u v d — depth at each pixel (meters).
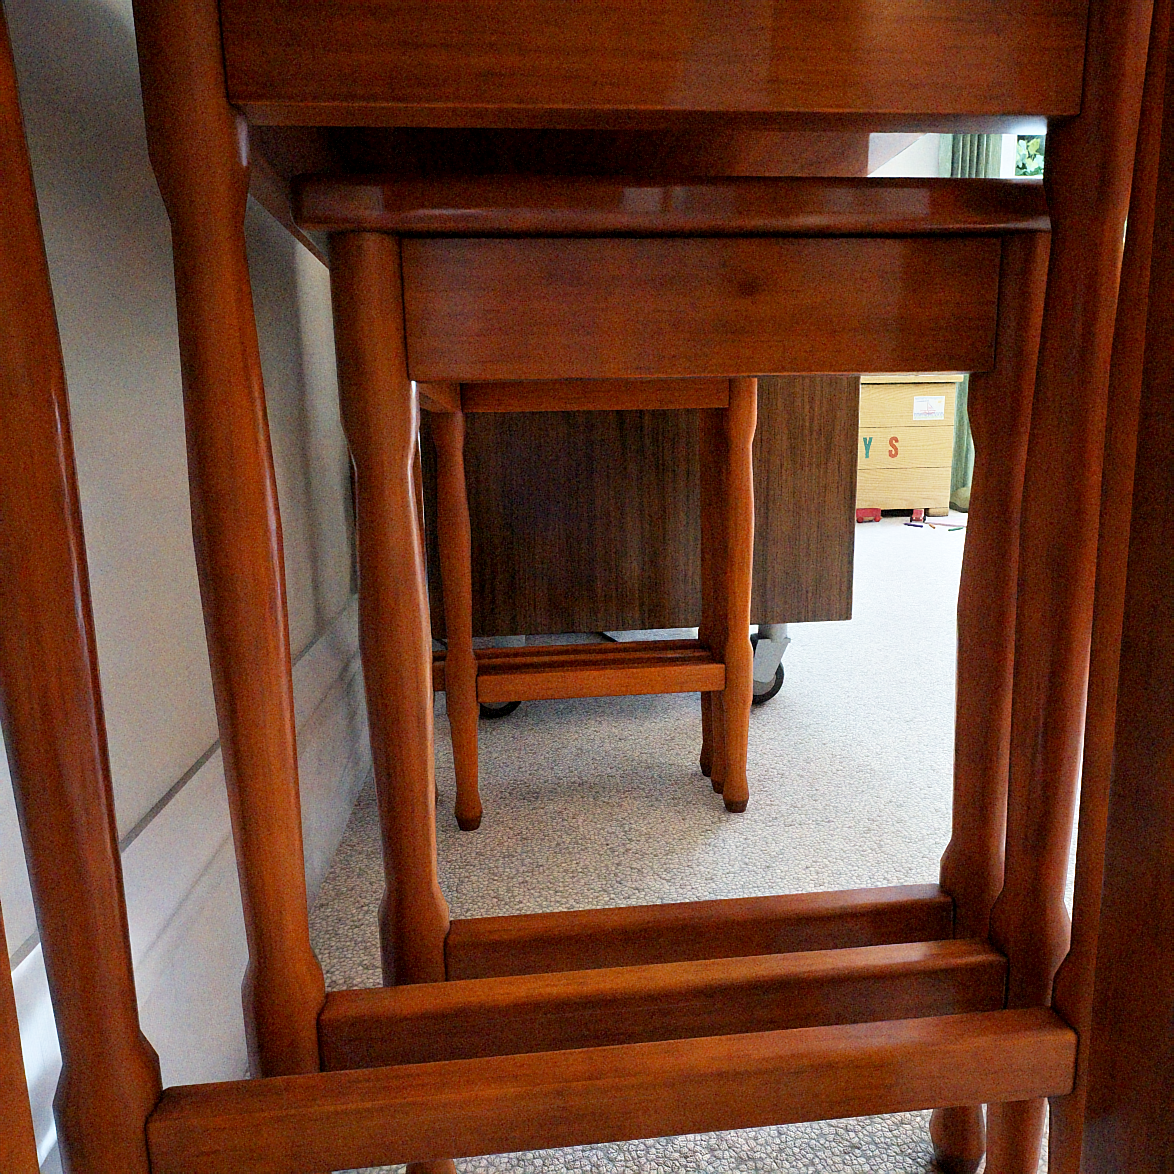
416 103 0.208
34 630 0.185
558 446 0.770
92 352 0.310
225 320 0.212
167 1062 0.309
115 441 0.325
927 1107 0.236
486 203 0.238
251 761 0.231
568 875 0.561
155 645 0.354
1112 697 0.222
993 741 0.292
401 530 0.261
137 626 0.338
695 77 0.213
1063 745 0.256
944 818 0.631
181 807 0.357
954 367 0.269
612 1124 0.227
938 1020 0.243
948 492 2.767
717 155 0.377
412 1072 0.228
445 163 0.379
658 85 0.212
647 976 0.266
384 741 0.270
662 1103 0.227
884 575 1.686
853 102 0.218
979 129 0.234
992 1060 0.236
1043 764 0.259
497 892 0.542
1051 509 0.245
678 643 0.692
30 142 0.274
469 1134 0.223
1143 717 0.146
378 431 0.252
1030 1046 0.236
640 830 0.623
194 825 0.363
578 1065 0.229
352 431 0.253
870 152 0.378
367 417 0.250
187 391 0.215
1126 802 0.152
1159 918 0.145
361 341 0.246
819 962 0.271
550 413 0.764
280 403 0.569
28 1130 0.144
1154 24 0.199
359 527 0.261
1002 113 0.223
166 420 0.375
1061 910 0.269
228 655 0.225
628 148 0.365
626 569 0.797
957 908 0.307
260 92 0.204
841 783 0.697
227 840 0.392
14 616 0.184
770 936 0.301
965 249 0.262
